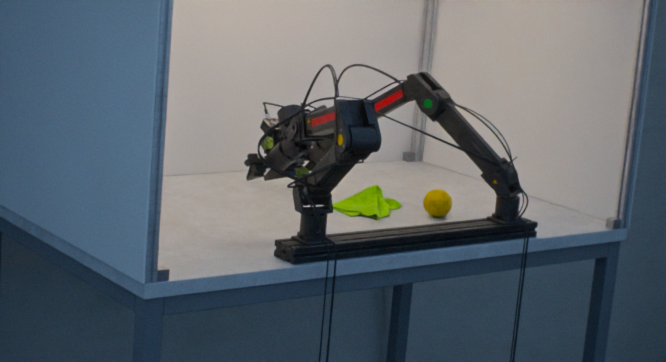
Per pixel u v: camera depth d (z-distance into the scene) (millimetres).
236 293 3226
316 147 3938
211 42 4091
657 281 5475
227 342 4444
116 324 4212
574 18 4043
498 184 3675
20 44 3475
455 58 4455
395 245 3481
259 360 4526
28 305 4041
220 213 3726
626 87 3906
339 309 4655
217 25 4090
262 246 3442
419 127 4573
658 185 5356
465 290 4938
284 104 4286
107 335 4204
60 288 4085
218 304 3204
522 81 4227
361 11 4375
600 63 3976
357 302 4690
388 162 4548
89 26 3182
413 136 4594
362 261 3406
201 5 4044
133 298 3133
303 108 3293
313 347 4632
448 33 4473
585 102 4032
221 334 4425
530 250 3730
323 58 4332
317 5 4275
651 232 5393
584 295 5269
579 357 5330
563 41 4084
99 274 3254
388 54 4473
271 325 4521
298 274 3303
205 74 4103
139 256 3066
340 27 4342
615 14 3920
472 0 4375
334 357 4689
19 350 4057
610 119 3961
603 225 3940
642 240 5375
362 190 3954
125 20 3049
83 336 4161
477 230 3619
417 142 4582
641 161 5276
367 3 4381
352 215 3806
